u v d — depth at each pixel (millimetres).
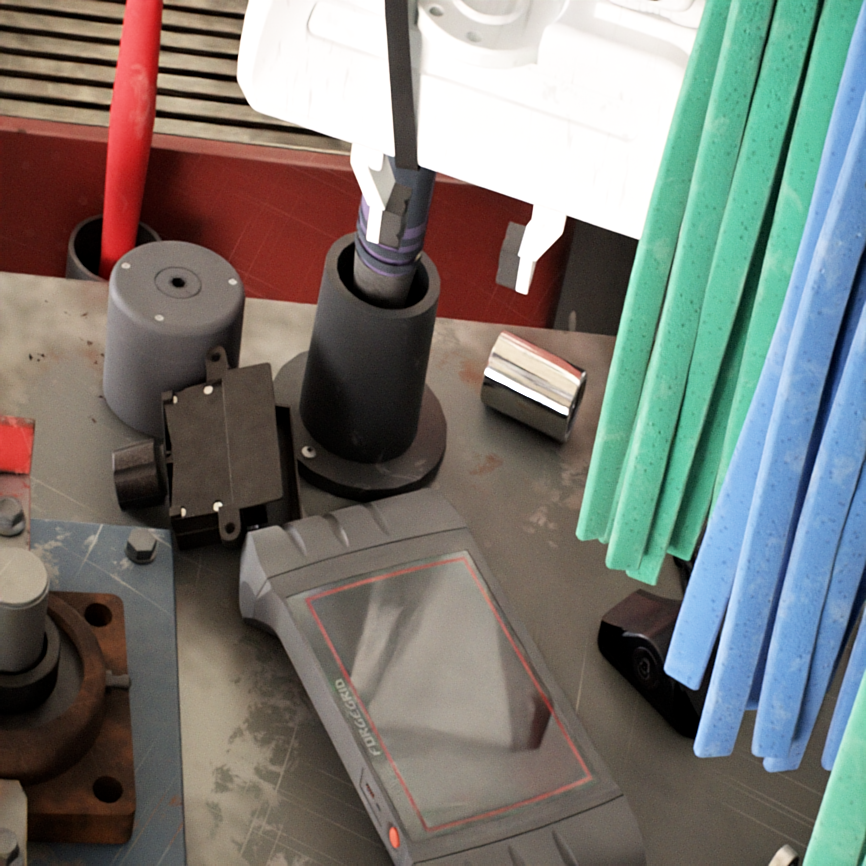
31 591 1115
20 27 1889
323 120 1076
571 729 1204
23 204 1551
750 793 1254
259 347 1402
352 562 1246
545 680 1222
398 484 1339
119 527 1268
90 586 1237
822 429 777
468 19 1034
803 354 748
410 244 1291
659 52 1024
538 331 1463
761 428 777
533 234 1095
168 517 1298
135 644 1218
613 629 1294
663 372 899
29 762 1118
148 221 1568
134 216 1513
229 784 1188
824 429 777
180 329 1299
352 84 1063
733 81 844
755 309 889
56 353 1364
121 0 1943
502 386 1386
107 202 1510
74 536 1257
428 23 1030
